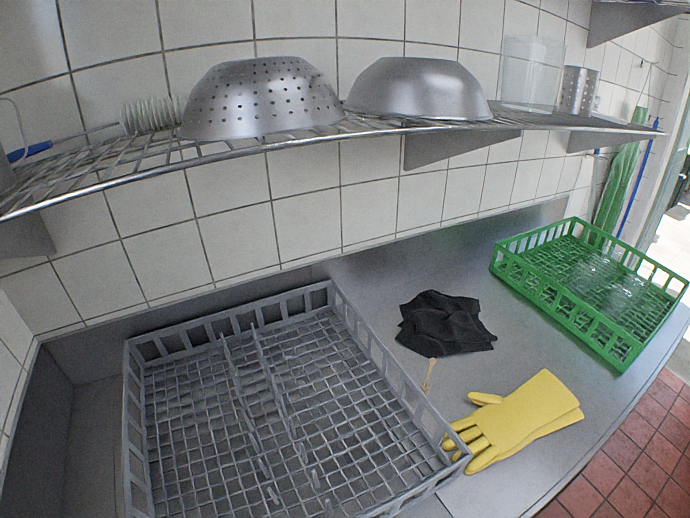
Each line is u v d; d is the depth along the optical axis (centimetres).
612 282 89.6
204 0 39.1
